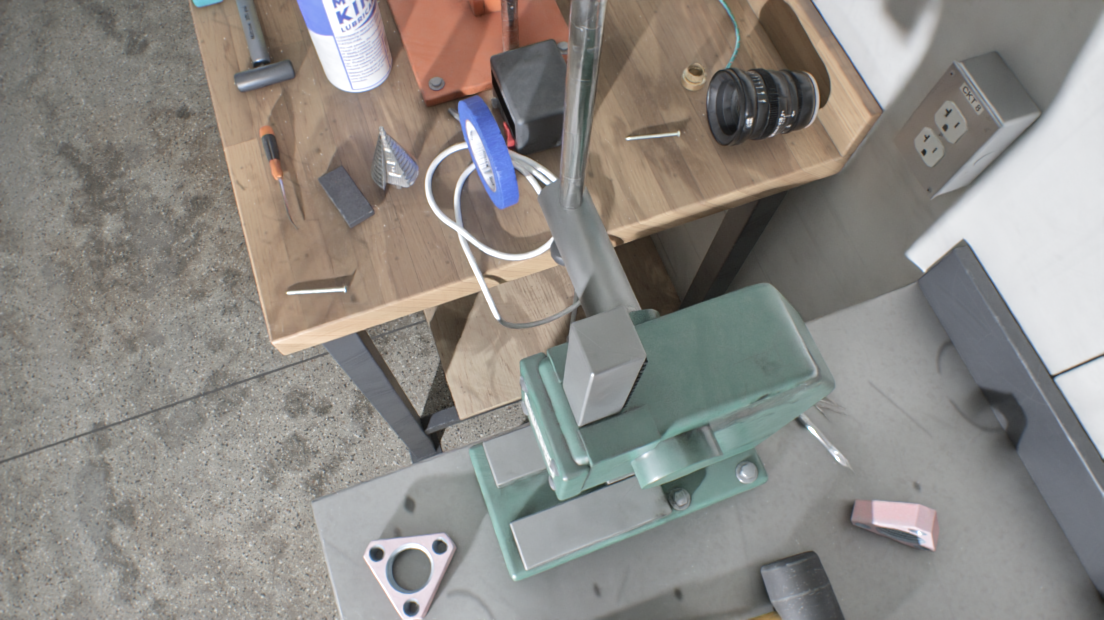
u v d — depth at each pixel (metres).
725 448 0.586
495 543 0.691
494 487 0.676
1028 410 0.700
